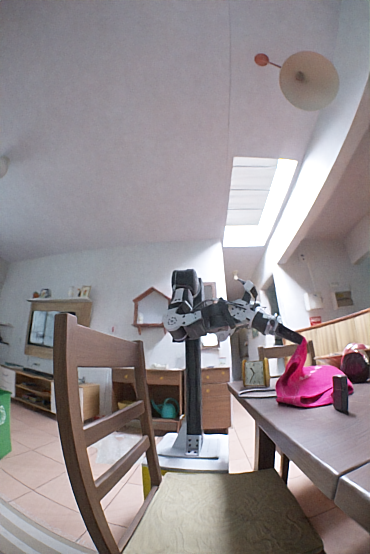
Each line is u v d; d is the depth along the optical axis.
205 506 0.288
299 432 0.179
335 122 0.893
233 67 0.827
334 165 1.113
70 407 0.234
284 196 2.041
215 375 1.955
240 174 2.298
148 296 2.635
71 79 0.782
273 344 3.213
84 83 0.848
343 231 2.540
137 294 2.675
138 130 1.336
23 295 2.876
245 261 3.567
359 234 2.304
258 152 1.538
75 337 0.300
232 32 0.559
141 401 0.537
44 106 0.913
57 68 0.651
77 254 3.057
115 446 1.384
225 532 0.185
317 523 0.293
